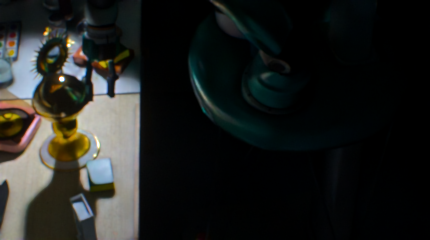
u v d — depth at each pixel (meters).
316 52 1.958
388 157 3.045
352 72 1.903
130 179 1.936
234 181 2.970
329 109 1.815
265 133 1.799
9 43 2.308
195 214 2.650
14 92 2.173
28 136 2.018
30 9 2.454
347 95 1.845
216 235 2.503
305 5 2.102
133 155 1.994
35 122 2.049
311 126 1.791
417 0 3.793
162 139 3.133
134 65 2.246
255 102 1.805
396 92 1.864
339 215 2.303
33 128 2.039
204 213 2.653
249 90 1.813
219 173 3.000
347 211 2.299
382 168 3.004
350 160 2.159
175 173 3.003
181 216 2.662
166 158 3.059
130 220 1.844
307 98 1.817
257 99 1.799
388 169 3.000
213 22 2.049
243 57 1.948
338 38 1.935
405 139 3.113
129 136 2.043
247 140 1.835
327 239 2.375
